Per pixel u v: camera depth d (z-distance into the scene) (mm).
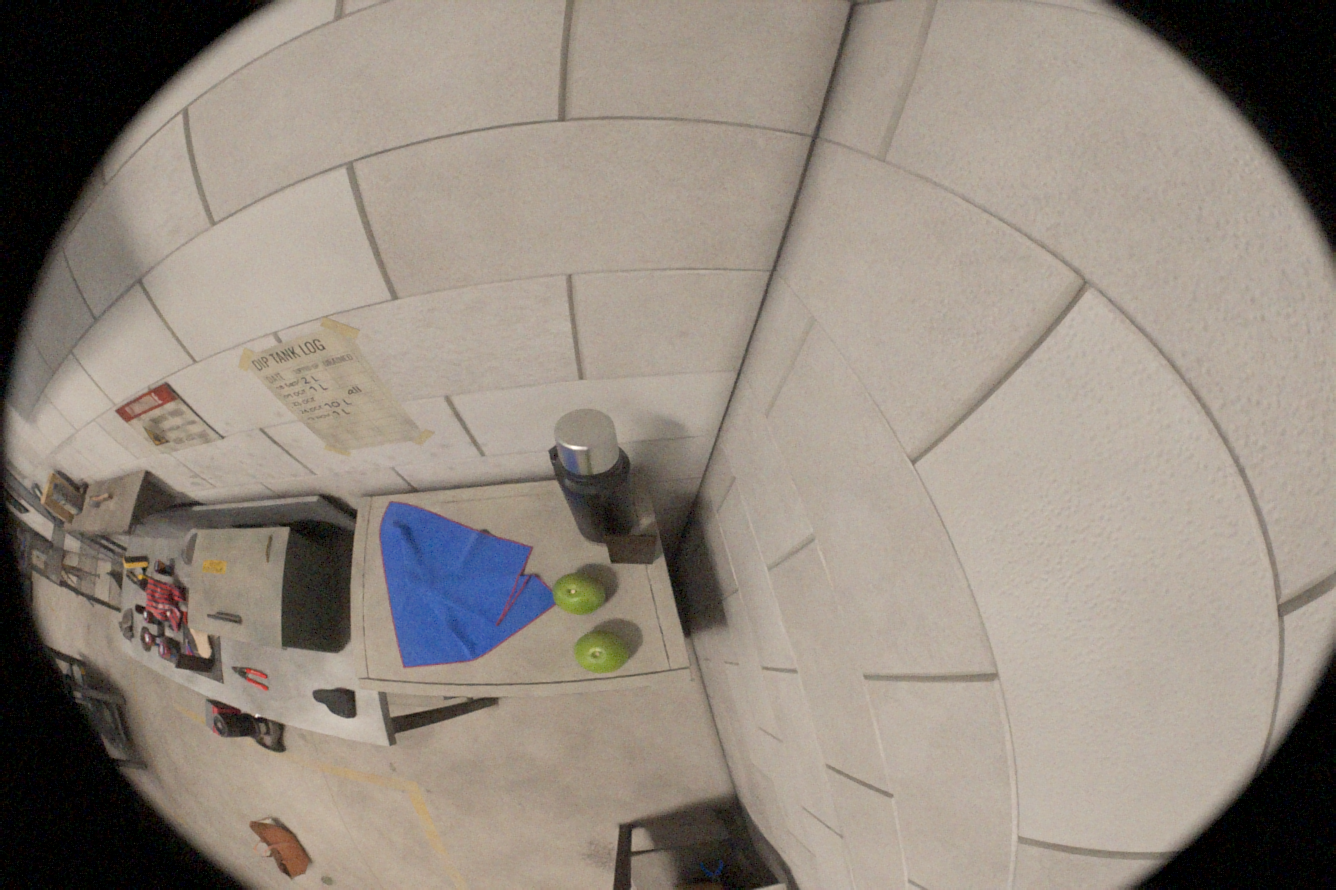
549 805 1021
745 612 774
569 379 560
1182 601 74
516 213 308
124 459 292
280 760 702
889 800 259
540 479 821
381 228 268
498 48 131
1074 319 131
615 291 432
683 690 1460
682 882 643
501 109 196
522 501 760
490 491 764
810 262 366
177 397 292
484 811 928
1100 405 128
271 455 518
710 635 1173
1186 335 71
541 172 272
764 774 740
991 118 109
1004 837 96
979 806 143
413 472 694
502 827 885
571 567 694
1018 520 188
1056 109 67
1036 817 86
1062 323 139
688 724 1362
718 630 1047
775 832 653
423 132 190
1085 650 124
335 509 712
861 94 189
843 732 385
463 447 656
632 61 176
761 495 614
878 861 222
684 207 343
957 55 87
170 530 576
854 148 236
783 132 266
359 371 426
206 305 220
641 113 232
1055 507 161
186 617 490
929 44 95
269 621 471
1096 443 133
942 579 253
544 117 216
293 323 319
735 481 733
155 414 281
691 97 221
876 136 205
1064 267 126
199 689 362
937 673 247
